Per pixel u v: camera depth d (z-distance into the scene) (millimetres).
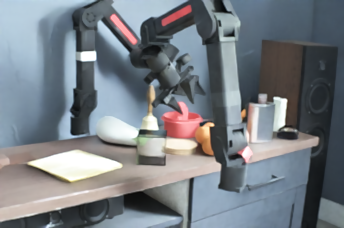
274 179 1330
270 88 1744
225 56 976
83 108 1364
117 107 1583
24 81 1360
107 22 1368
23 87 1361
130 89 1601
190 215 1200
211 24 955
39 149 1240
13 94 1346
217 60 976
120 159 1186
